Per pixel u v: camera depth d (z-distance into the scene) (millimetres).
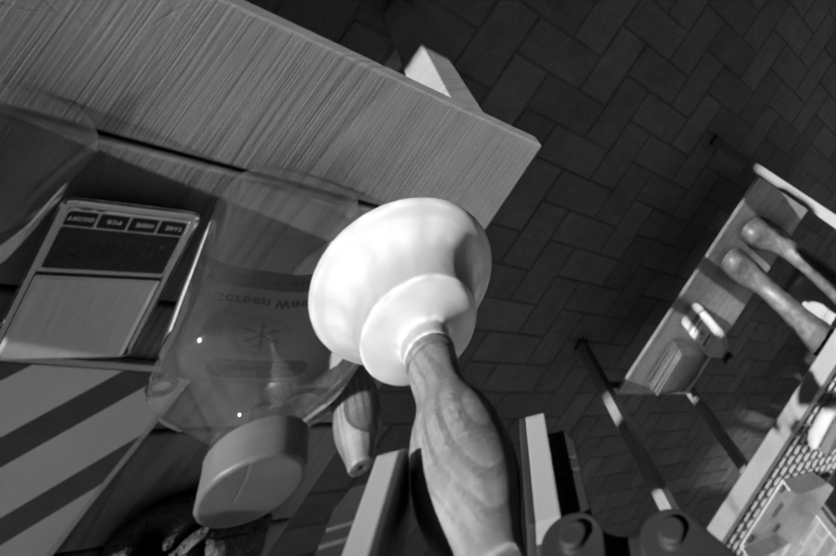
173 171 289
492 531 97
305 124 321
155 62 268
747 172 1725
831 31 1710
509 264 1254
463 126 385
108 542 329
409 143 365
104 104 262
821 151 1977
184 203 298
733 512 1008
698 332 1399
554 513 92
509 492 106
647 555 81
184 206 299
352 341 193
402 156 366
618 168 1352
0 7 229
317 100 320
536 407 1520
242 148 305
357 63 326
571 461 111
